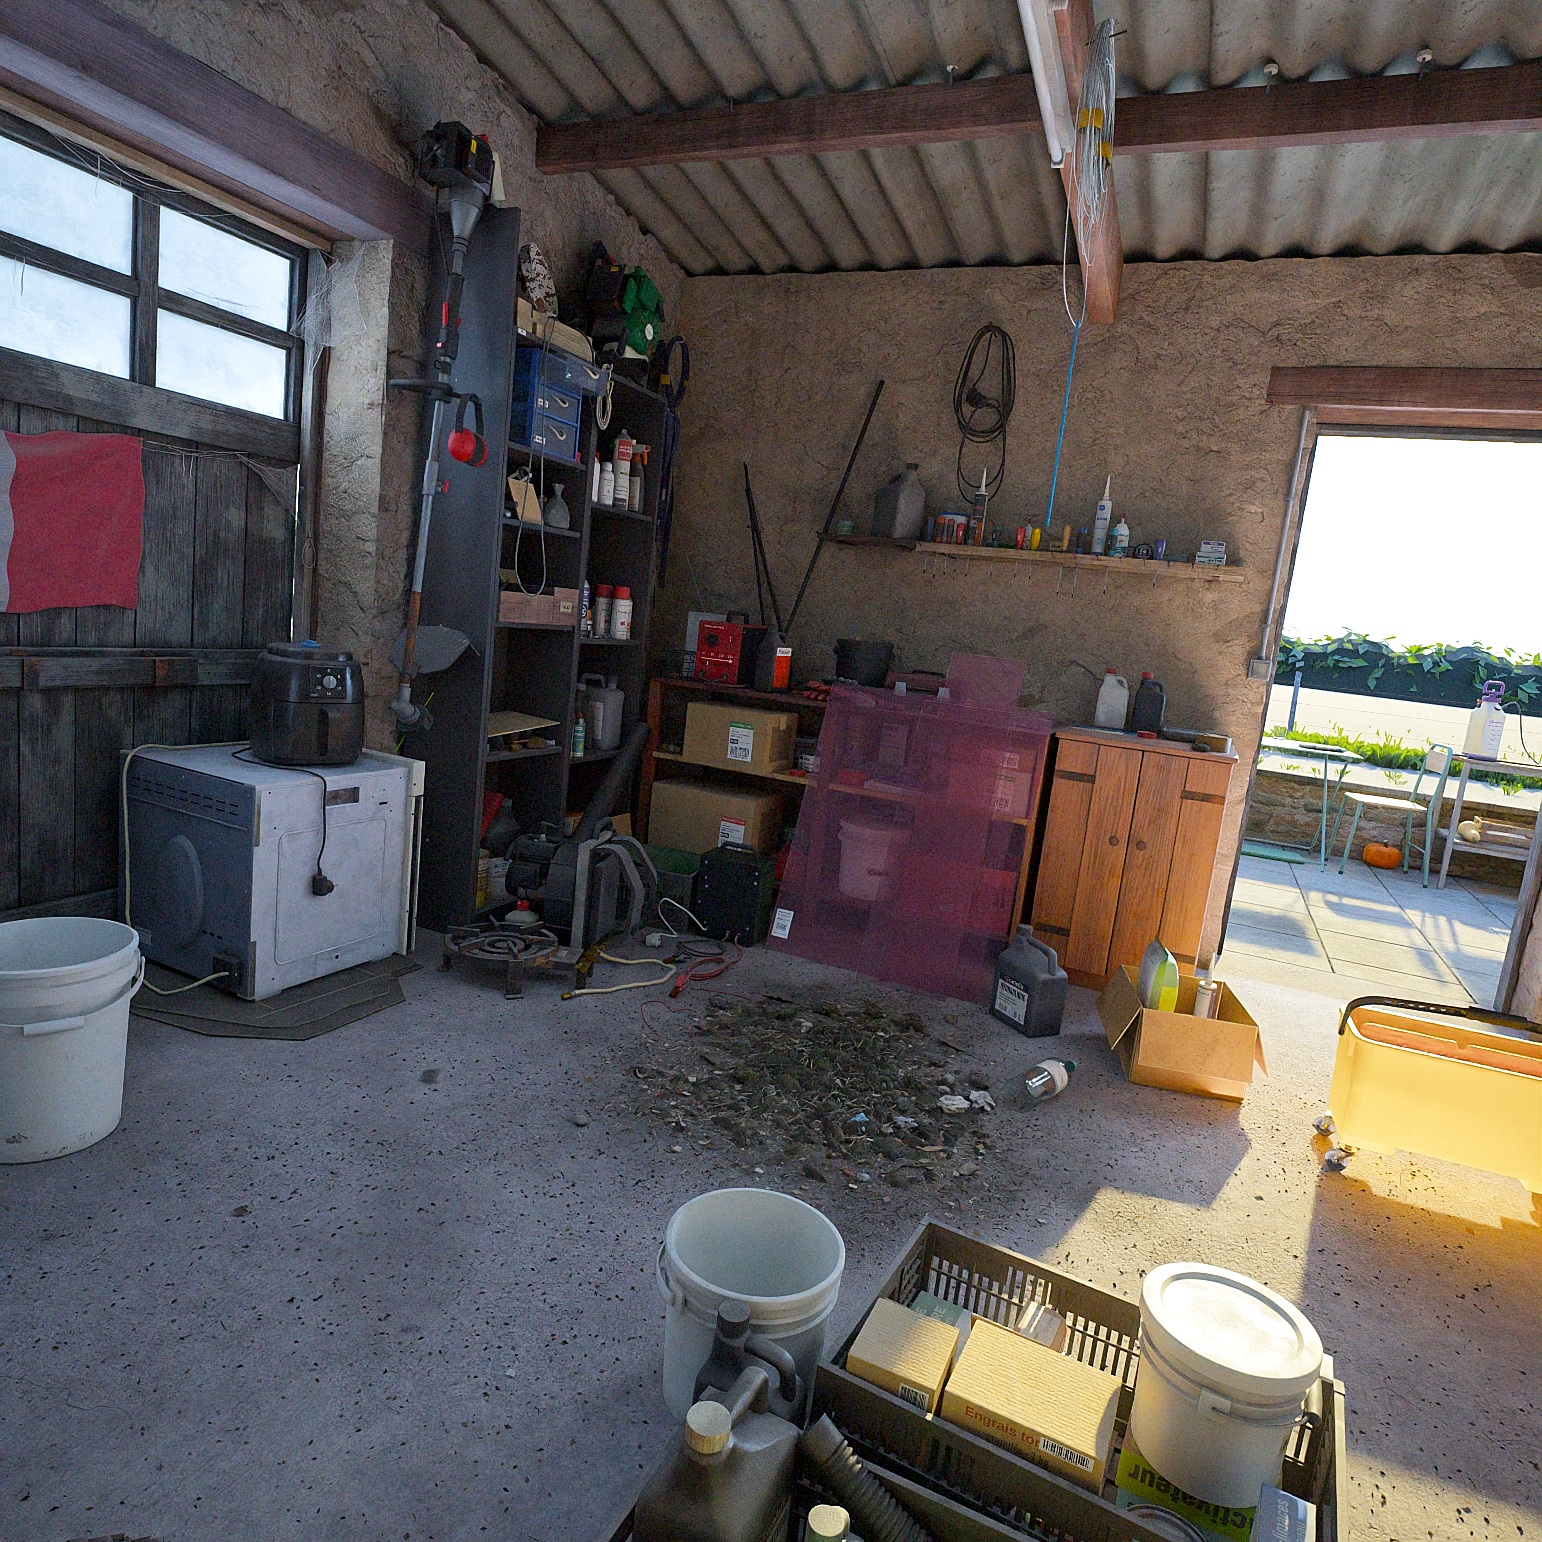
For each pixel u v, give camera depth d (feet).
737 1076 8.107
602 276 11.672
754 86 10.092
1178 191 10.704
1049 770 11.572
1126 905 10.874
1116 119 9.146
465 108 10.160
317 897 8.835
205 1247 5.448
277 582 10.310
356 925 9.299
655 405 12.475
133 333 8.570
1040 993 9.564
